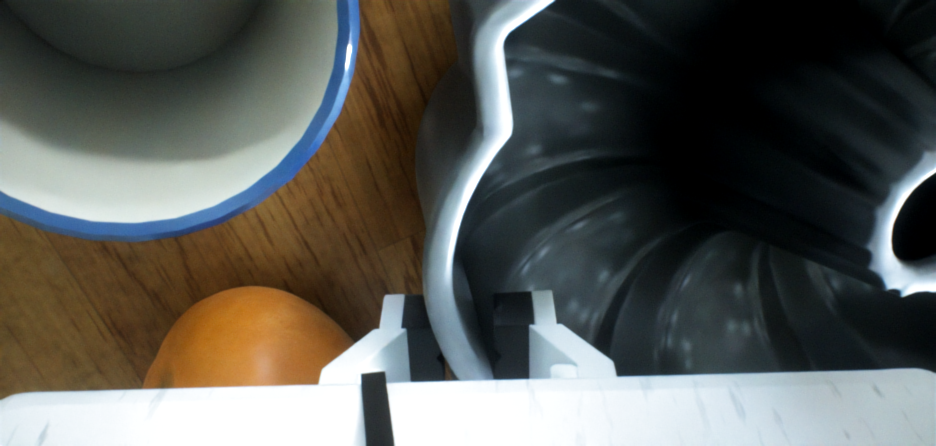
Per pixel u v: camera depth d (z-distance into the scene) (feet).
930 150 0.729
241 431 0.577
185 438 0.573
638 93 0.933
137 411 0.596
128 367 0.971
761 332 1.147
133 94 0.771
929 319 1.146
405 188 0.972
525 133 0.958
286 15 0.721
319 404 0.596
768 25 0.882
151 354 0.972
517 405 0.589
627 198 1.001
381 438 0.538
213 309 0.852
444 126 0.725
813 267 1.145
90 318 0.935
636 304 1.107
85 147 0.657
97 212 0.582
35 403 0.607
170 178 0.634
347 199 0.958
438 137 0.730
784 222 0.837
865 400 0.583
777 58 0.846
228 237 0.939
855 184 0.757
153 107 0.748
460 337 0.675
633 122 0.951
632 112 0.947
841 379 0.603
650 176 0.972
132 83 0.793
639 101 0.938
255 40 0.776
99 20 0.793
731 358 1.154
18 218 0.555
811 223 0.798
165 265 0.933
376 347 0.695
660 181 0.966
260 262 0.961
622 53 0.930
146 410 0.596
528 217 1.000
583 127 0.963
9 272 0.890
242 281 0.965
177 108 0.743
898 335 1.149
